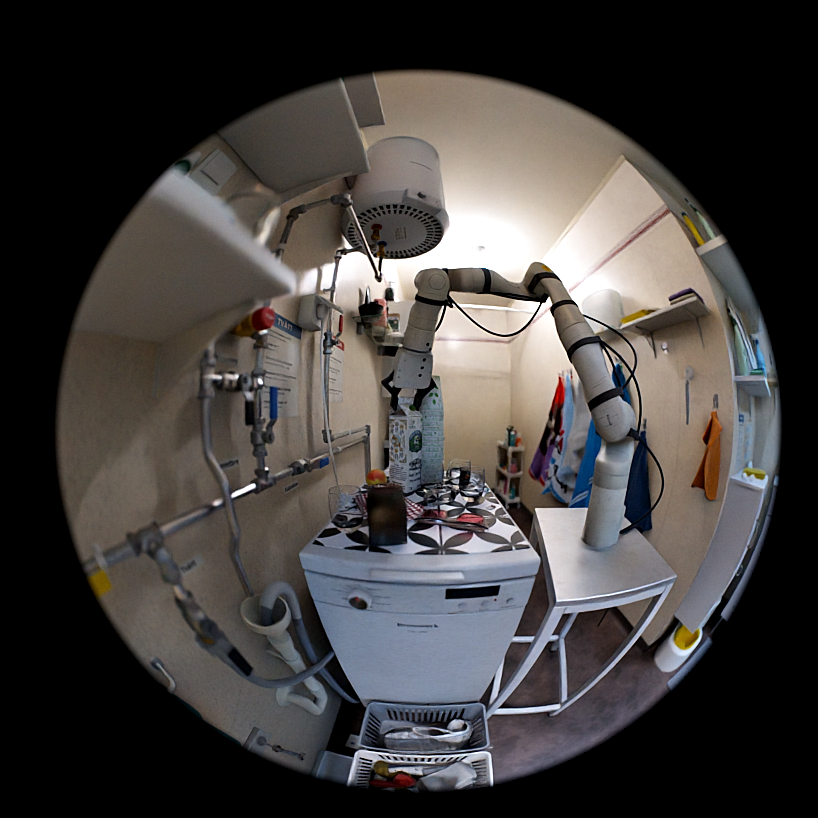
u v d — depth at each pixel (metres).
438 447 0.742
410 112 0.269
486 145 0.480
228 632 0.177
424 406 0.739
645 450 0.753
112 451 0.077
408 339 0.549
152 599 0.076
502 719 0.316
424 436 0.742
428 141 0.497
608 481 0.385
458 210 1.118
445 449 3.073
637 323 0.628
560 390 1.631
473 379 2.983
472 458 3.065
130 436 0.106
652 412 0.725
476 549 0.366
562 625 0.787
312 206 0.289
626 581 0.249
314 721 0.210
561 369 1.649
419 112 0.270
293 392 0.486
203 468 0.229
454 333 2.945
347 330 0.819
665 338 0.564
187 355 0.138
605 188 0.449
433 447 0.737
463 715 0.345
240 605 0.233
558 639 0.620
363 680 0.377
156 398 0.145
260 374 0.317
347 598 0.339
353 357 0.912
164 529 0.124
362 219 0.511
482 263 1.564
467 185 0.852
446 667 0.355
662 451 0.654
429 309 0.503
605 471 0.393
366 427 1.008
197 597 0.154
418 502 0.596
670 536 0.509
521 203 0.929
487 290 0.500
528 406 2.407
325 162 0.183
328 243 0.539
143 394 0.124
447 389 3.010
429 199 0.450
